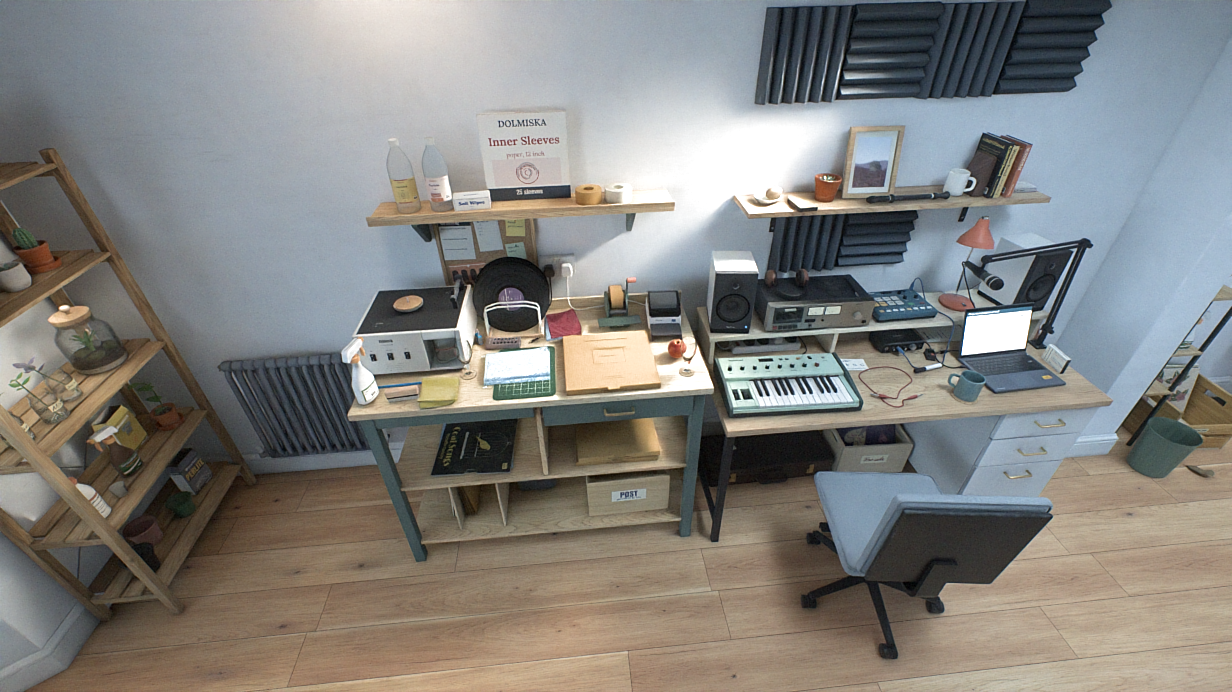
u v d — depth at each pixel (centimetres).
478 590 222.8
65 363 206.3
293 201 199.8
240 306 222.5
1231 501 252.6
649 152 201.8
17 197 189.9
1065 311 266.5
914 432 261.1
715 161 206.2
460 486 227.2
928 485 206.4
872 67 190.0
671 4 174.8
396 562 233.9
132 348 213.8
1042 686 190.0
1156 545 234.5
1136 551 232.3
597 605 216.7
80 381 197.0
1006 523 148.3
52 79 170.6
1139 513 248.0
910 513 147.5
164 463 214.0
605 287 233.7
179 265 209.9
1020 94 202.4
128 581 211.5
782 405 196.7
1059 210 232.9
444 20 171.4
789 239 225.5
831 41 182.8
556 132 189.3
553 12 173.0
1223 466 269.8
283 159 191.0
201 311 222.1
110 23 163.8
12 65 167.5
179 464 236.8
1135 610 211.4
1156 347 238.4
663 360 201.5
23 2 158.9
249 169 191.8
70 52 167.0
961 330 242.1
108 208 195.0
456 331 187.9
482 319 214.3
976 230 208.7
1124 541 236.3
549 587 223.3
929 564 164.4
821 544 237.6
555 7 172.3
